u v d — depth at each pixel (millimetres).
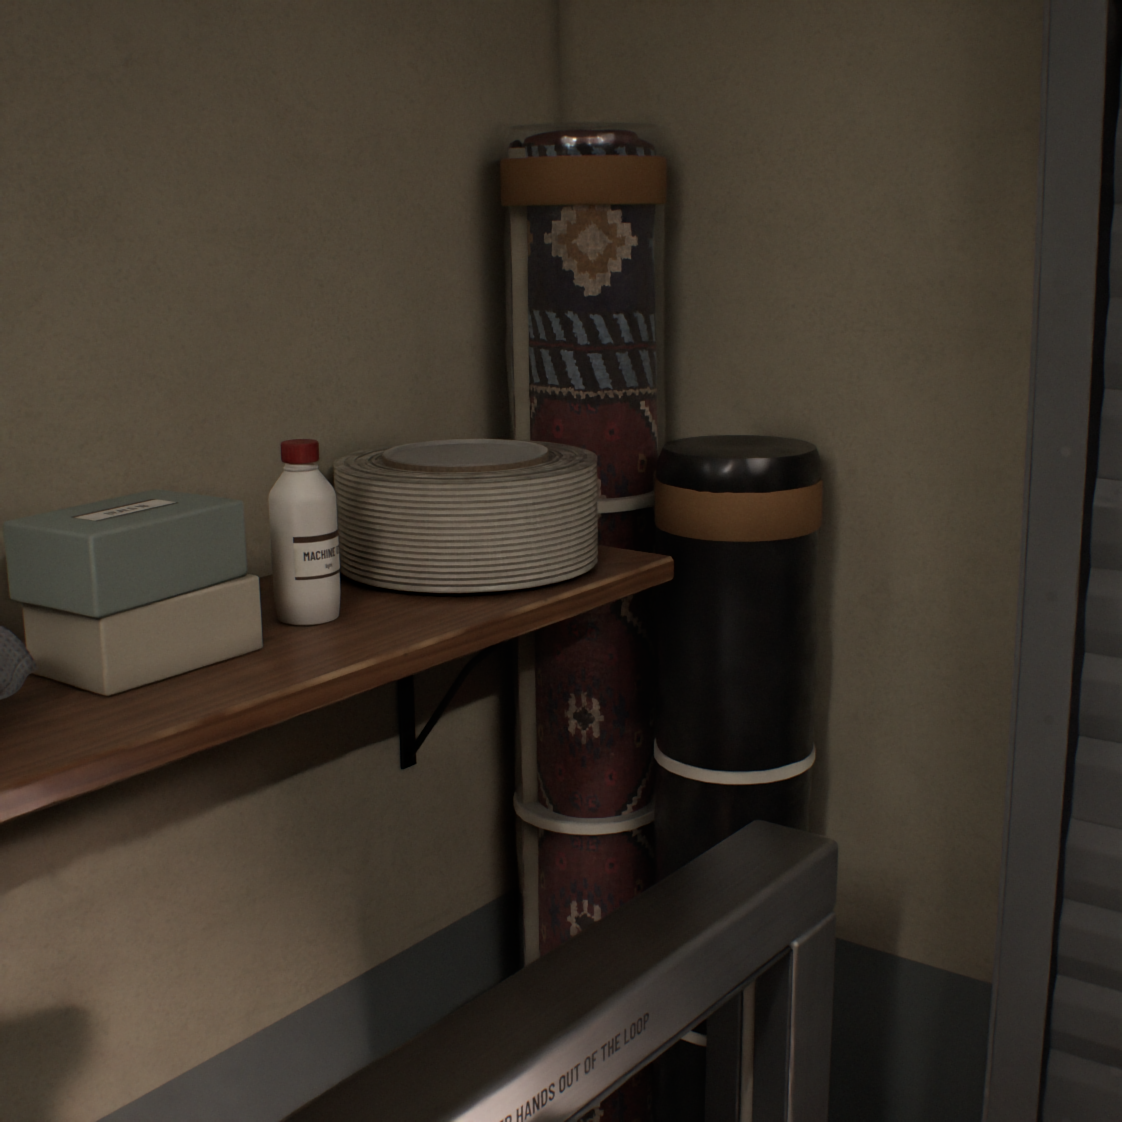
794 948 1304
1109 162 1324
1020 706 1389
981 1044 1575
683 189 1612
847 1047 1682
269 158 1365
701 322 1629
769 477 1443
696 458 1459
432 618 1262
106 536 1042
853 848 1631
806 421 1572
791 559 1470
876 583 1556
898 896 1607
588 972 1115
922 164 1441
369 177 1469
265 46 1344
